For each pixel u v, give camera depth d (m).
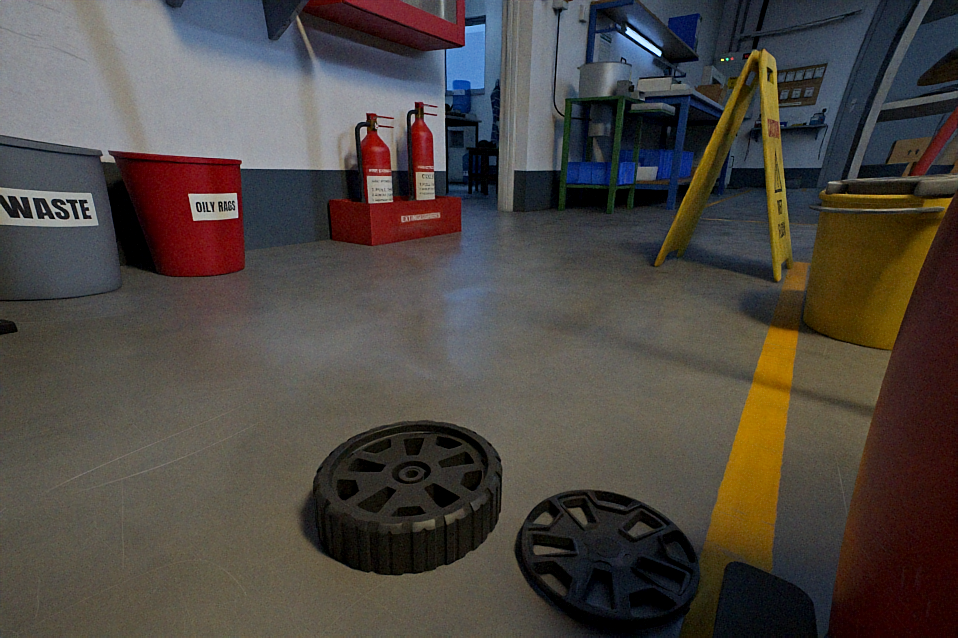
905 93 6.742
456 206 2.355
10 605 0.412
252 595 0.393
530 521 0.461
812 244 2.189
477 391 0.733
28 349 0.863
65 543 0.457
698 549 0.447
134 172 1.266
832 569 0.438
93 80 1.380
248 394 0.711
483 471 0.485
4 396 0.711
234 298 1.180
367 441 0.527
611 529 0.457
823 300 1.018
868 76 6.845
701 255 1.894
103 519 0.479
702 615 0.385
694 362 0.865
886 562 0.252
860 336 0.963
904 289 0.907
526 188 3.406
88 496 0.510
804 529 0.480
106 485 0.523
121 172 1.293
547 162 3.604
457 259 1.730
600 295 1.293
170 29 1.493
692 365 0.852
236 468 0.545
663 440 0.618
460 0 2.141
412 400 0.701
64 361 0.816
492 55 7.192
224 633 0.367
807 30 7.015
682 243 1.793
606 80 3.298
